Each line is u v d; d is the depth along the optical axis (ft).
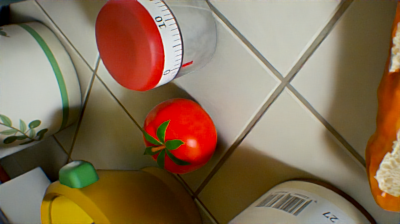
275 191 0.946
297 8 0.835
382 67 0.764
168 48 0.889
